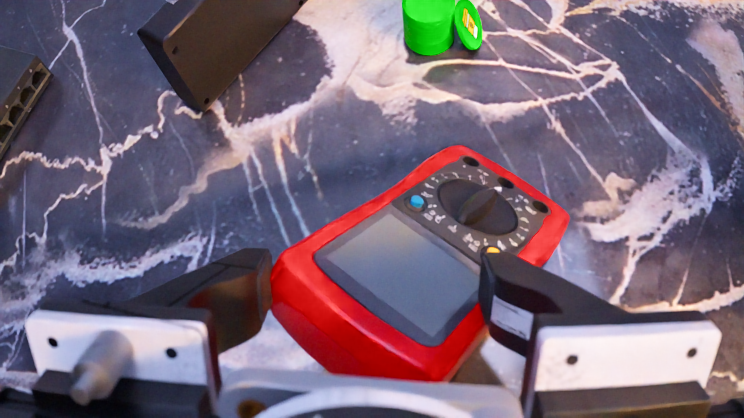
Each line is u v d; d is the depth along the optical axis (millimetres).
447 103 309
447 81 314
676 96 299
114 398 110
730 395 233
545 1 332
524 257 219
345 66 325
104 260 291
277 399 96
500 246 217
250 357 264
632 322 116
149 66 341
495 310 169
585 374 114
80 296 284
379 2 342
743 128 287
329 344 175
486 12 332
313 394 89
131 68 342
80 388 97
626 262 265
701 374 115
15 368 271
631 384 115
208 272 166
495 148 295
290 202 294
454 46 324
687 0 326
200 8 270
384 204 217
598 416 109
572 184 284
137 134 321
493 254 184
